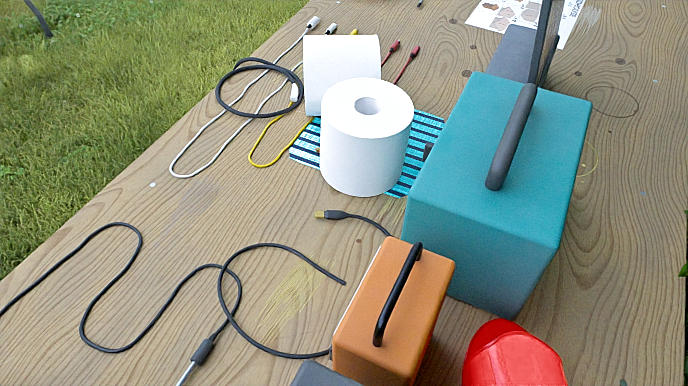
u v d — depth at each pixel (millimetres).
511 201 473
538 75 683
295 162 727
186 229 642
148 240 630
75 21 2320
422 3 1050
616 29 985
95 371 518
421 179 491
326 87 709
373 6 1039
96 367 520
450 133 537
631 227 652
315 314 563
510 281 502
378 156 619
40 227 1501
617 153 746
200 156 733
